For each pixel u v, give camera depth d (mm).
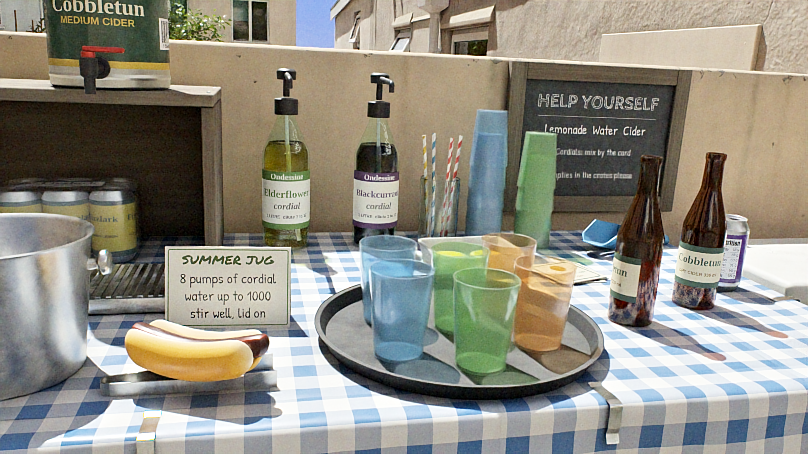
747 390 708
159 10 941
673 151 1429
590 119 1377
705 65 2552
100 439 563
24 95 883
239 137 1241
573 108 1362
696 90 1426
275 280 814
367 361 728
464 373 711
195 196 1195
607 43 3258
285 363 721
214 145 957
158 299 837
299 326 824
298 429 597
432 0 5893
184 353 618
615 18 3218
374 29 9636
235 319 809
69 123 1119
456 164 1214
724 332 872
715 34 2495
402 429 618
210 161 961
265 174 1118
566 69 1329
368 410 629
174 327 673
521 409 648
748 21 2352
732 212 1525
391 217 1173
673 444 692
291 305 892
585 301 964
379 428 613
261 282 812
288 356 739
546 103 1347
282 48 1221
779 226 1564
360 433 609
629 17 3097
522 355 763
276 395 653
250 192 1271
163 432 577
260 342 621
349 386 678
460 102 1318
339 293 887
